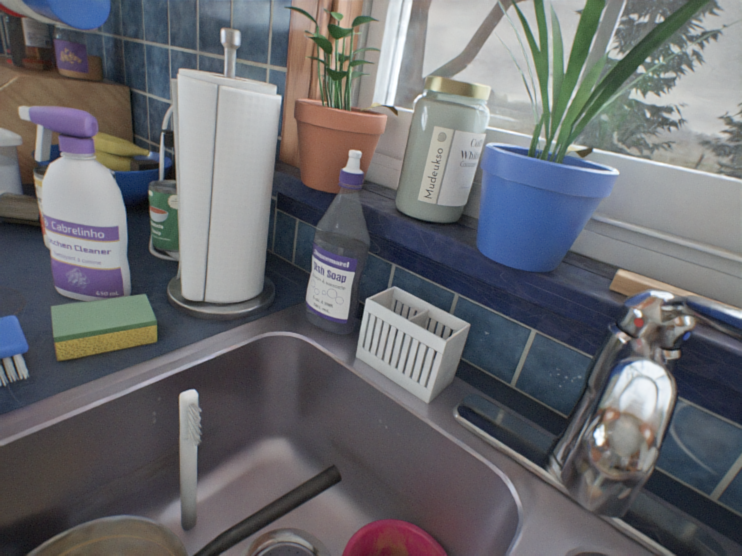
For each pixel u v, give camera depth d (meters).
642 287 0.387
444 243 0.474
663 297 0.319
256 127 0.484
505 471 0.402
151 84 0.918
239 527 0.414
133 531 0.421
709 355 0.342
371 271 0.633
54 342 0.427
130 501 0.469
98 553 0.422
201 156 0.481
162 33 0.847
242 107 0.466
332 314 0.550
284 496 0.441
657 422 0.146
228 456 0.564
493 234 0.414
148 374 0.439
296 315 0.592
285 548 0.494
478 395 0.482
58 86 0.869
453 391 0.497
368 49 0.524
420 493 0.475
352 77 0.552
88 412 0.396
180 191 0.531
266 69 0.680
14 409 0.376
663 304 0.310
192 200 0.501
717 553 0.349
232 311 0.557
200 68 0.792
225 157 0.483
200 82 0.451
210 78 0.449
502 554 0.384
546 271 0.419
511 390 0.522
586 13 0.304
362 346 0.517
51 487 0.393
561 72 0.407
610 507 0.150
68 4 0.534
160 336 0.503
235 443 0.572
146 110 0.958
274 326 0.558
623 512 0.153
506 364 0.524
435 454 0.452
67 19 0.540
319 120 0.509
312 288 0.559
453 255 0.470
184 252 0.531
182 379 0.467
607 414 0.150
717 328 0.244
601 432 0.147
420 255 0.562
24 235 0.679
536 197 0.372
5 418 0.362
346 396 0.524
